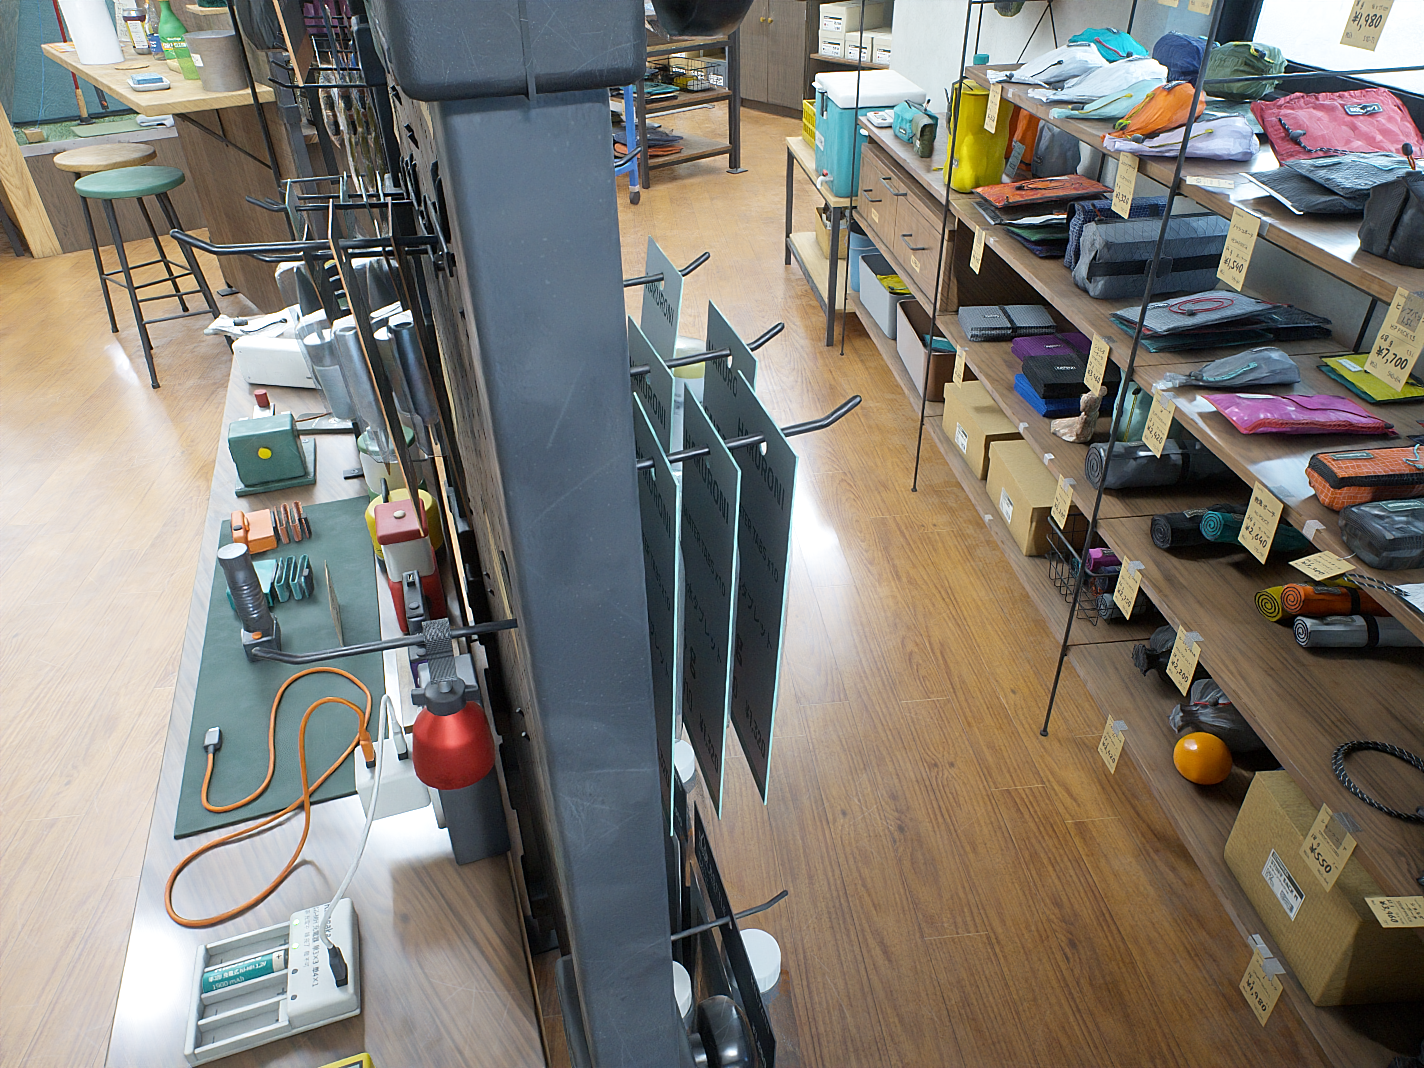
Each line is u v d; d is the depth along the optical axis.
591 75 0.166
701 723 0.416
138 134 4.437
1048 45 2.501
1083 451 1.804
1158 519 1.537
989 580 2.298
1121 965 1.498
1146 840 1.684
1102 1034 1.412
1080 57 1.829
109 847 1.727
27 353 3.533
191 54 2.558
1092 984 1.474
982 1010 1.443
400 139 0.814
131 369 3.403
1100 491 1.585
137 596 2.326
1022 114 2.363
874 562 2.368
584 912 0.291
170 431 3.017
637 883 0.292
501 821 0.722
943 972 1.493
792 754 1.862
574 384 0.200
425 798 0.719
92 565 2.436
